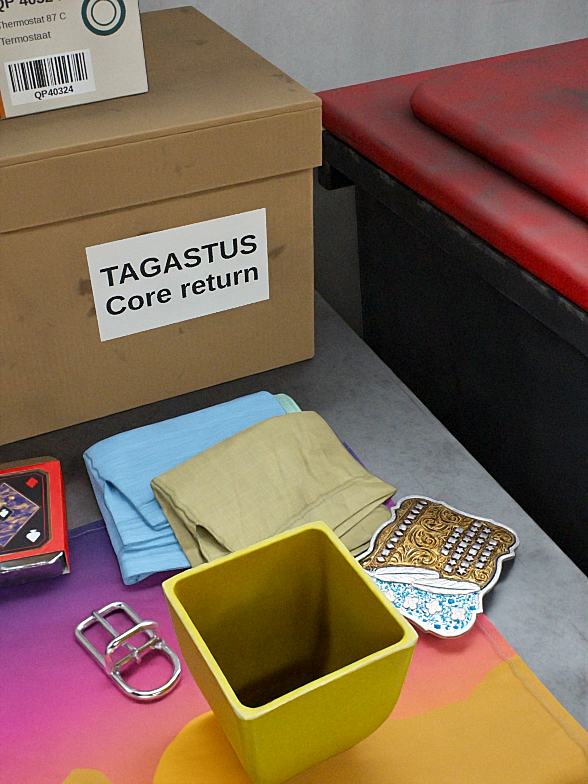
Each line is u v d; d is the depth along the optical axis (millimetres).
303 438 634
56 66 607
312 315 731
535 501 826
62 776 473
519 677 514
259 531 581
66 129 596
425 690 508
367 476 635
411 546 571
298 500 596
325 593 494
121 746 485
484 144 781
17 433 676
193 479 592
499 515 612
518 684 510
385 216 901
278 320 720
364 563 562
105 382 684
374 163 869
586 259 663
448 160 799
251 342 720
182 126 599
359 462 654
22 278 615
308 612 507
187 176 618
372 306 991
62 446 676
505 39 1114
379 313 981
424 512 599
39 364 654
